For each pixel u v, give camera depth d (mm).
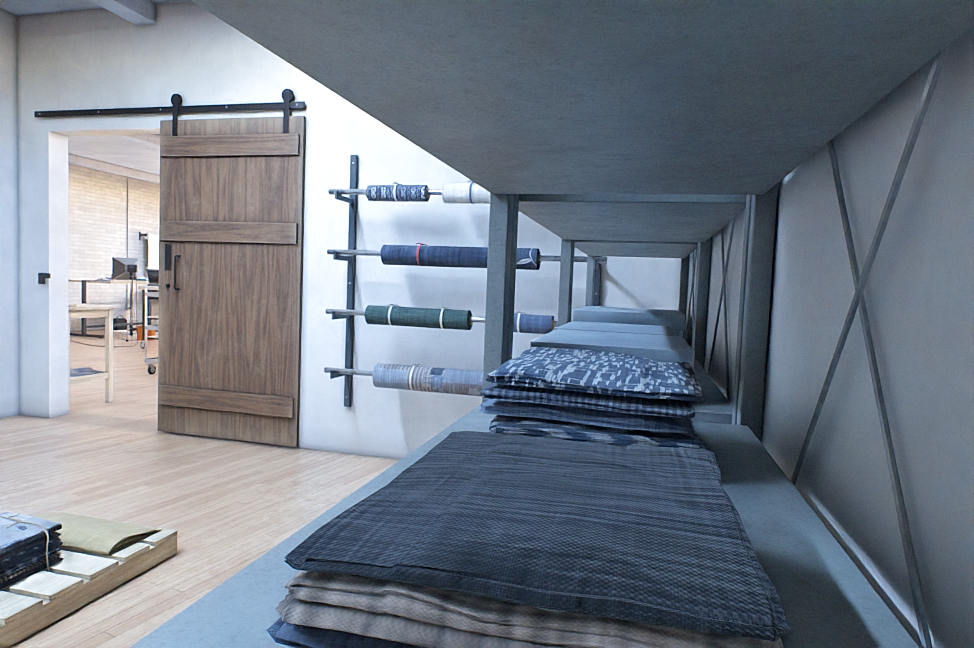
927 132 445
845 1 318
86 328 9710
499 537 319
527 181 903
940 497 397
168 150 3990
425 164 3620
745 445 831
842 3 320
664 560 299
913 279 455
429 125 604
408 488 410
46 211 4330
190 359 4049
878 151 539
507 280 1062
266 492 3081
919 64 398
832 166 636
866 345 513
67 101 4239
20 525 2018
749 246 965
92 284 10711
